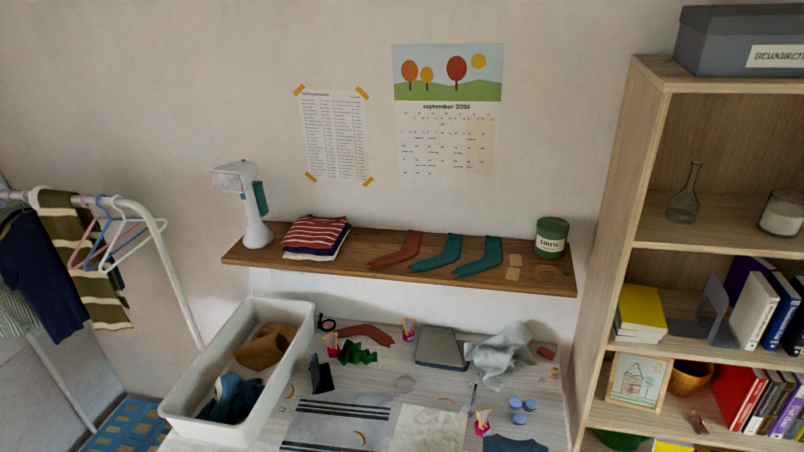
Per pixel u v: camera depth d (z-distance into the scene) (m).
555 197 1.330
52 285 1.489
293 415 1.410
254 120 1.408
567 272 1.265
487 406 1.407
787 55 0.816
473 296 1.593
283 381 1.478
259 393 1.451
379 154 1.378
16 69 1.496
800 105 1.065
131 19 1.318
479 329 1.669
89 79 1.457
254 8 1.226
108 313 1.599
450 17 1.135
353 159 1.405
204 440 1.337
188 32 1.302
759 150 1.136
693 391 1.421
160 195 1.654
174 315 2.011
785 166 1.143
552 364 1.538
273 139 1.429
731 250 0.994
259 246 1.442
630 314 1.213
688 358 1.174
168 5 1.273
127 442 2.115
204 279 1.844
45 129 1.605
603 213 1.269
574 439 1.449
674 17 1.036
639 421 1.382
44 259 1.464
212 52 1.319
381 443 1.314
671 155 1.187
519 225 1.405
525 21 1.104
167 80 1.399
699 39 0.865
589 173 1.271
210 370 1.511
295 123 1.383
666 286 1.396
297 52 1.265
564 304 1.528
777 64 0.826
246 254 1.420
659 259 1.353
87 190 1.719
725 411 1.368
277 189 1.529
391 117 1.308
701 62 0.854
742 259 1.257
